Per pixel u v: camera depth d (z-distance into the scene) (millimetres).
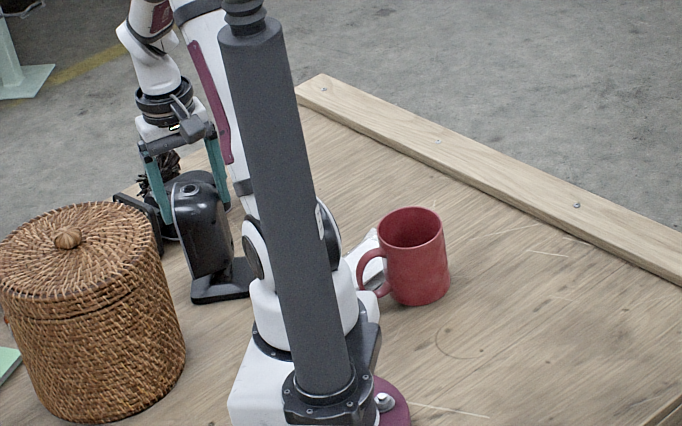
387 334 1621
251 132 1086
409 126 1986
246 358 1333
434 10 3995
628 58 3569
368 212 1847
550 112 3403
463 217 1800
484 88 3558
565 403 1473
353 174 1934
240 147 1251
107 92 3890
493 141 3331
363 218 1836
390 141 1971
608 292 1621
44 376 1540
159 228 1818
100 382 1527
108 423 1567
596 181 3114
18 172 3583
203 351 1651
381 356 1589
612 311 1590
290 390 1270
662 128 3257
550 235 1735
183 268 1806
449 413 1490
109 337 1502
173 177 1936
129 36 1518
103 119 3756
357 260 1745
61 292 1464
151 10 1417
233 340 1659
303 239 1145
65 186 3482
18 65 4017
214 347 1654
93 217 1577
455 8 3983
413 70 3704
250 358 1331
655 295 1602
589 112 3372
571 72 3555
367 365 1283
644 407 1449
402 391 1532
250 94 1063
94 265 1495
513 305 1629
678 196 3012
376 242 1772
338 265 1301
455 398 1508
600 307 1600
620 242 1670
